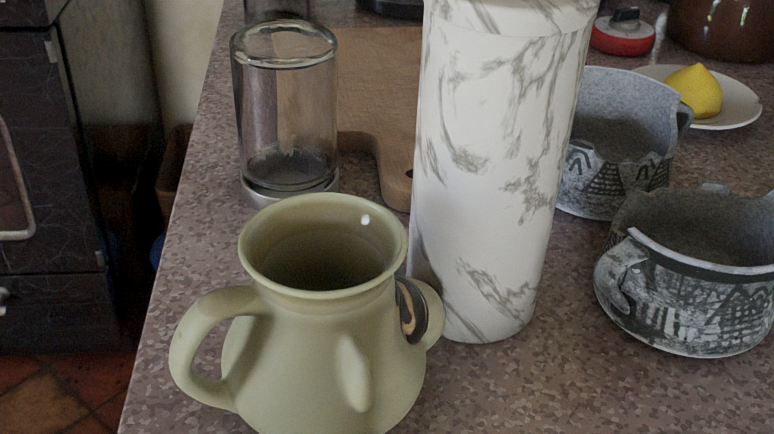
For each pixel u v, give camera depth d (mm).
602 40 791
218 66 739
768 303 426
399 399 362
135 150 1569
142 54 1649
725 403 420
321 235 385
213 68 735
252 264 337
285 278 407
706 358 447
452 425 401
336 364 343
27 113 1153
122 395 1498
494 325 440
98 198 1304
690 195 488
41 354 1547
